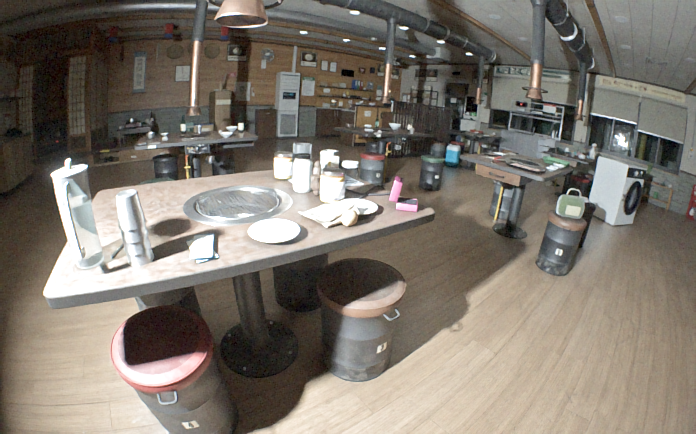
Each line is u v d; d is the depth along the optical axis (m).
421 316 1.460
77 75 2.895
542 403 0.846
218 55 6.058
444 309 1.524
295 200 0.996
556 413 0.777
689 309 1.152
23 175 2.149
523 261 2.091
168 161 2.678
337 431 0.774
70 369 0.570
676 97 3.567
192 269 0.520
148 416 0.598
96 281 0.386
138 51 4.707
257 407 0.815
